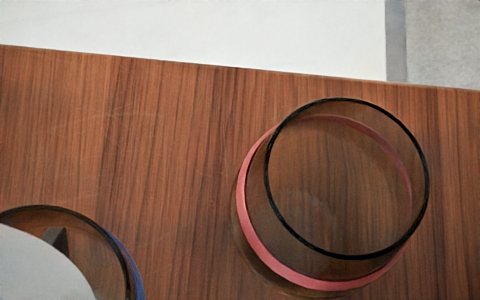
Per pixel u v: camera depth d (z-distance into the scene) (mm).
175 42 1389
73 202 398
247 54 1400
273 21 1430
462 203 427
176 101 424
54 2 1384
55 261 159
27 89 415
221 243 401
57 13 1377
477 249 419
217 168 415
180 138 417
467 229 422
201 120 422
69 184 401
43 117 411
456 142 438
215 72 433
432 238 418
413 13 1475
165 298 389
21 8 1371
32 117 410
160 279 391
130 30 1385
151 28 1392
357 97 439
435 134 438
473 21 1487
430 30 1468
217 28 1410
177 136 417
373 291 404
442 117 442
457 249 417
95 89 420
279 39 1419
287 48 1415
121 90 422
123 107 419
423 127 439
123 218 399
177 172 411
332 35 1436
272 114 429
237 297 393
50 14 1375
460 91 450
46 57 422
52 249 164
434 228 420
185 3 1418
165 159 412
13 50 421
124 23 1388
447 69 1445
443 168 432
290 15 1438
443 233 419
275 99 432
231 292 394
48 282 150
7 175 398
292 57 1410
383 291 404
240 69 436
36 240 163
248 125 425
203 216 405
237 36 1410
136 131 415
